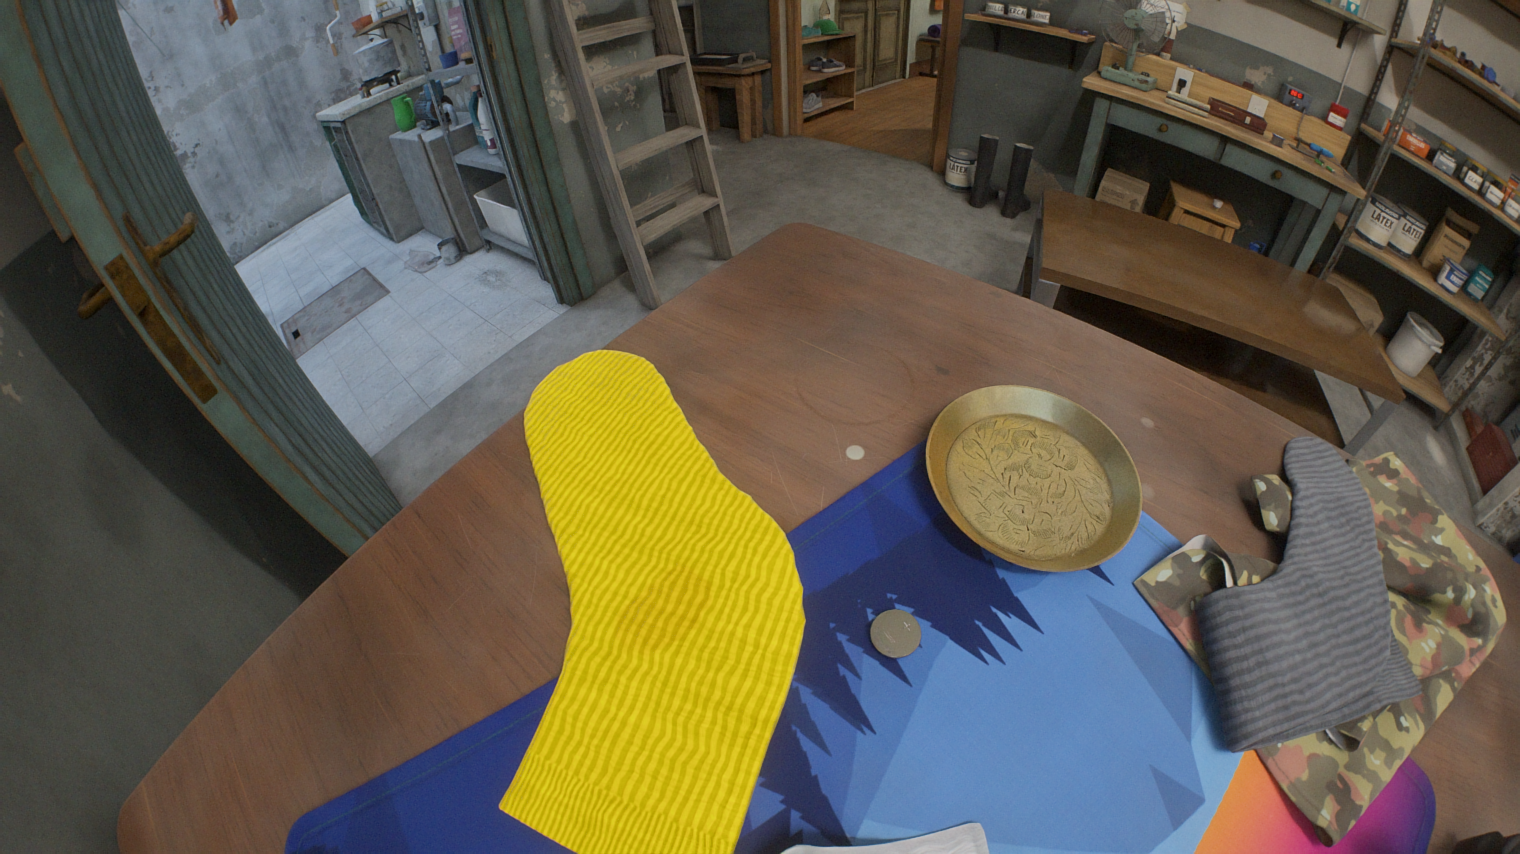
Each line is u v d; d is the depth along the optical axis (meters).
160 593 0.247
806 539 0.219
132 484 0.281
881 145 3.059
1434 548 0.164
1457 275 1.042
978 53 2.166
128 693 0.148
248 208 2.683
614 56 1.501
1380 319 1.389
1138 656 0.173
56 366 0.203
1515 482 0.824
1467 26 0.652
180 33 1.554
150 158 0.385
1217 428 0.258
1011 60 2.097
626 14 1.442
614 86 1.567
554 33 1.210
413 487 1.299
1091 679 0.170
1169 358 1.387
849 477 0.244
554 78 1.371
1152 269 1.219
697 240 2.194
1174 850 0.120
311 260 2.516
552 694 0.169
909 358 0.301
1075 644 0.180
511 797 0.139
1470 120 0.844
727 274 0.368
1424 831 0.085
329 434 0.887
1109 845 0.126
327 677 0.164
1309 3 1.063
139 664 0.175
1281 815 0.117
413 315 1.923
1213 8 1.387
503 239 2.085
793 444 0.259
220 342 0.431
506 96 1.281
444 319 1.881
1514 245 0.898
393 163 2.236
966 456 0.245
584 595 0.198
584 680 0.172
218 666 0.273
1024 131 2.300
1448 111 0.906
